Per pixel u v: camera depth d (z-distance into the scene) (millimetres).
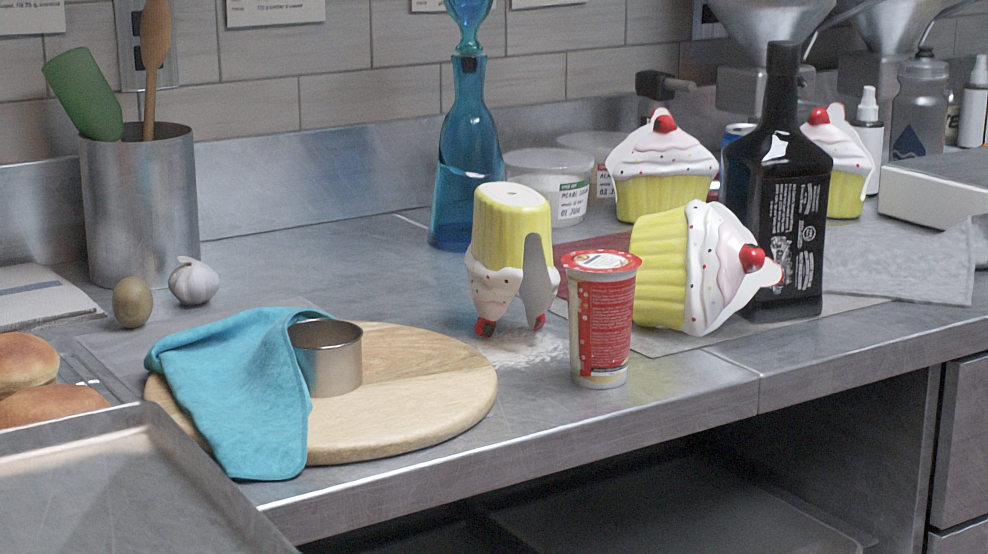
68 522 576
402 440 1061
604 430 1145
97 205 1443
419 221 1740
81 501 593
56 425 634
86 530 571
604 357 1188
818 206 1340
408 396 1137
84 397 1014
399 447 1061
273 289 1469
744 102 1882
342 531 1027
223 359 1182
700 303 1285
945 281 1487
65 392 1017
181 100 1617
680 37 2006
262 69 1663
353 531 1486
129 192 1430
